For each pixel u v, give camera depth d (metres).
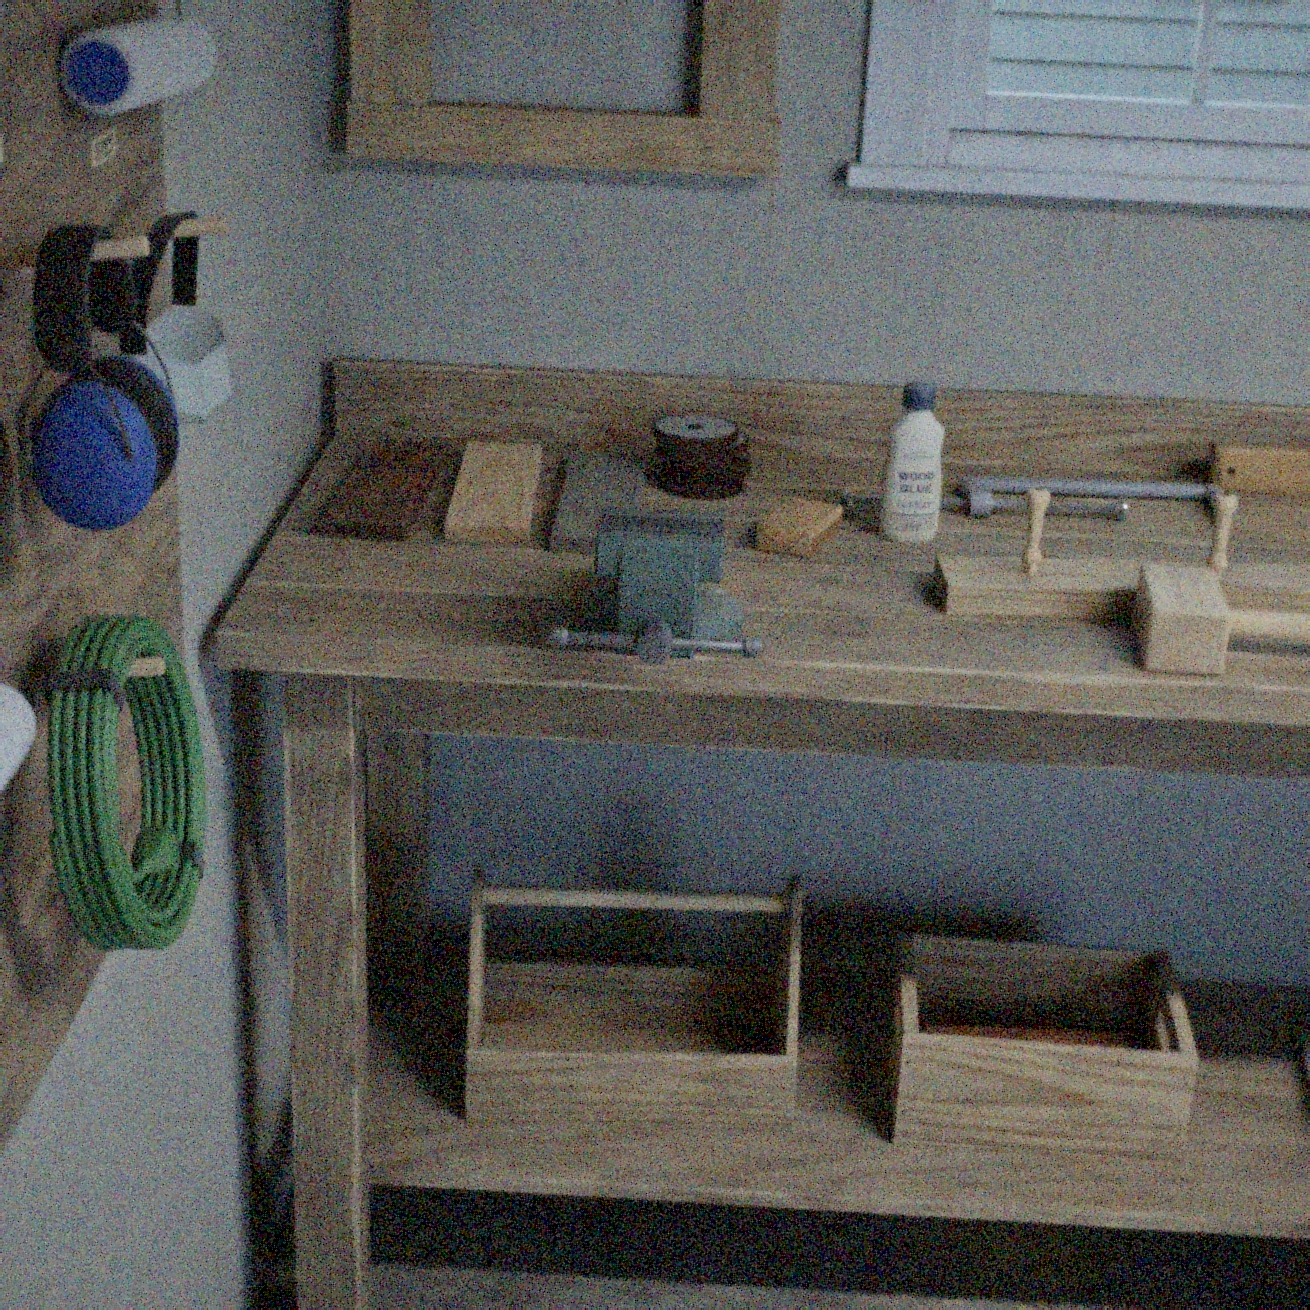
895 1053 2.668
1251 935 2.987
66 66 1.550
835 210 2.652
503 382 2.723
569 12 2.580
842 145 2.623
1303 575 2.316
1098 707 2.134
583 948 3.038
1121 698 2.130
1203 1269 2.748
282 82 2.425
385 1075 2.699
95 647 1.539
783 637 2.187
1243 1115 2.692
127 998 1.964
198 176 2.066
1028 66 5.750
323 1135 2.424
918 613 2.262
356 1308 2.508
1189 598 2.145
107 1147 1.922
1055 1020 2.791
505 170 2.651
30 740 1.380
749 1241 2.764
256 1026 2.556
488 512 2.440
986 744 2.230
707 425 2.600
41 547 1.576
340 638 2.142
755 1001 2.789
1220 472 2.658
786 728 2.233
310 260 2.641
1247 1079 2.765
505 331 2.724
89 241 1.411
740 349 2.720
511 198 2.663
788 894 2.627
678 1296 2.662
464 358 2.738
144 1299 2.085
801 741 2.237
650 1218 2.799
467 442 2.738
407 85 2.582
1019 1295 2.689
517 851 2.987
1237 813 2.922
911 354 2.713
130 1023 1.979
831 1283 2.696
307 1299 2.506
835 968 2.975
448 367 2.719
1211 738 2.217
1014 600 2.258
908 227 2.656
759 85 2.565
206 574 2.184
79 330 1.395
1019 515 2.561
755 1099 2.610
